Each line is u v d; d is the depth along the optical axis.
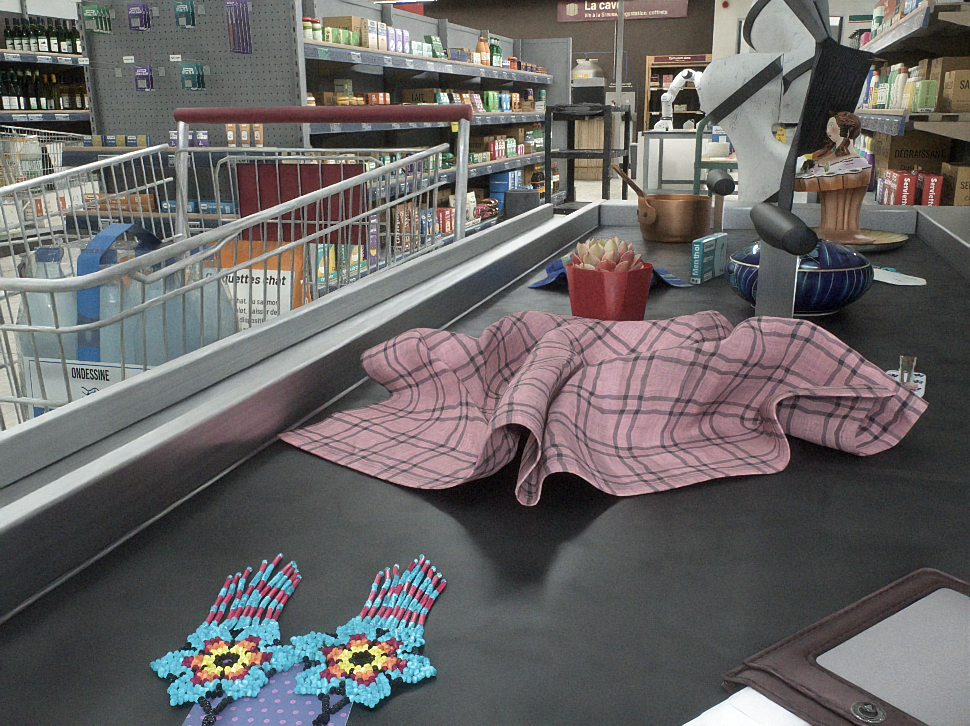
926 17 3.240
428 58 6.300
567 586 0.322
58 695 0.264
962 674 0.259
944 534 0.358
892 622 0.285
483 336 0.520
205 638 0.288
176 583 0.327
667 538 0.357
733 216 1.273
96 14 4.351
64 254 6.866
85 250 1.122
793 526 0.366
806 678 0.256
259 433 0.454
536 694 0.263
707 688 0.264
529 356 0.485
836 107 1.099
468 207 6.991
